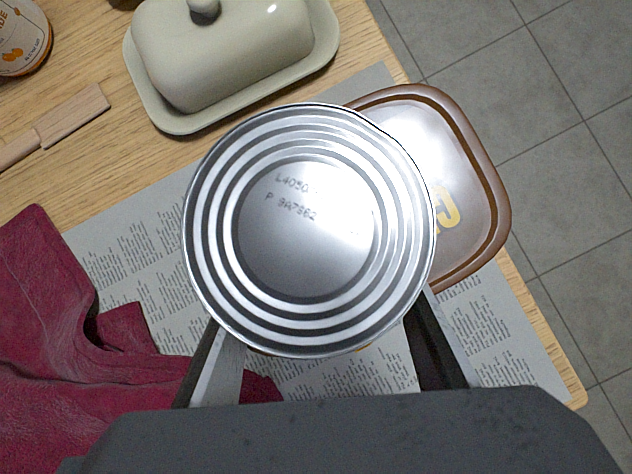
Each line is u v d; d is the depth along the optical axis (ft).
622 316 3.215
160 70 0.883
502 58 3.425
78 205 1.068
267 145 0.380
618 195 3.273
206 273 0.378
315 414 0.261
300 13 0.887
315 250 0.369
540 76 3.387
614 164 3.290
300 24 0.896
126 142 1.067
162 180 1.050
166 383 0.909
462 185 0.688
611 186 3.282
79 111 1.067
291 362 0.991
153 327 1.028
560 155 3.333
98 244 1.056
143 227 1.047
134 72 1.023
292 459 0.236
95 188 1.067
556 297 3.269
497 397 0.259
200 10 0.822
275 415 0.263
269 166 0.379
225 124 1.045
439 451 0.231
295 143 0.378
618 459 3.154
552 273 3.283
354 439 0.243
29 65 1.066
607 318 3.224
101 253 1.053
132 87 1.075
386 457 0.231
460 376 0.322
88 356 0.885
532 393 0.260
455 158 0.692
